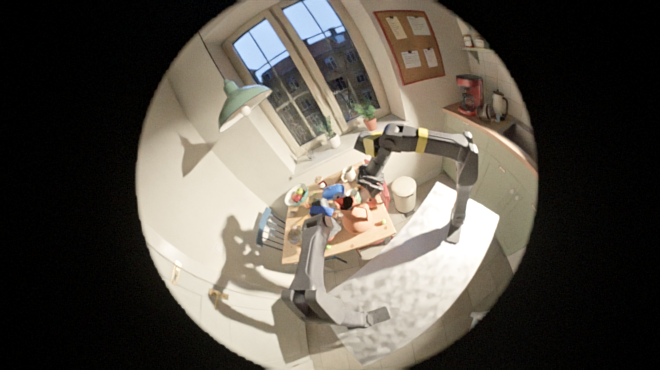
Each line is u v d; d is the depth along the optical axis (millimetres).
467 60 513
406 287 389
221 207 801
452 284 288
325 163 1135
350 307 416
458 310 392
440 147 260
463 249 357
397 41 533
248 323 419
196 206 578
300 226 840
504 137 359
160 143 324
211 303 310
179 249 323
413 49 561
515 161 298
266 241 1116
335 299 207
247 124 808
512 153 303
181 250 334
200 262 426
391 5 323
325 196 955
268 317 596
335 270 1216
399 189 1165
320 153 1196
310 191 1142
